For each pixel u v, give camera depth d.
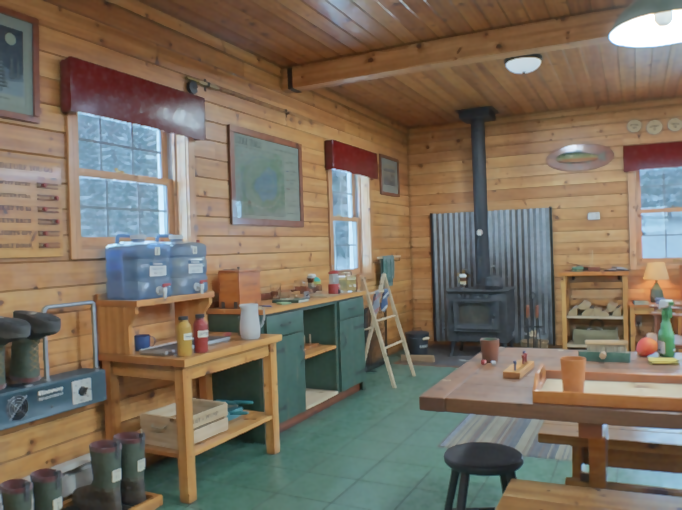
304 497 2.948
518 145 6.933
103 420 3.171
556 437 2.386
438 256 7.361
